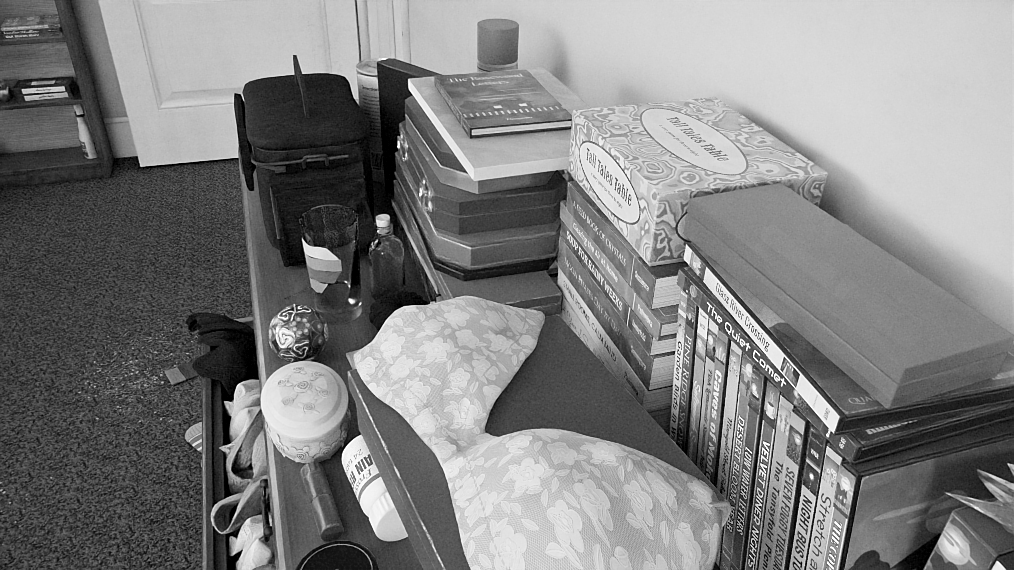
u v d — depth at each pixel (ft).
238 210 9.458
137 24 9.389
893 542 1.493
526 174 2.570
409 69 3.207
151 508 5.671
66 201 9.544
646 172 1.952
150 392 6.708
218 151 10.495
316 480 2.082
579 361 2.071
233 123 10.353
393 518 1.943
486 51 3.650
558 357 2.083
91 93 9.786
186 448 6.173
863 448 1.394
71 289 7.973
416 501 1.666
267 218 3.070
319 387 2.229
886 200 1.923
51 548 5.365
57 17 9.286
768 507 1.688
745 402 1.713
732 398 1.762
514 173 2.394
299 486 2.141
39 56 9.646
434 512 1.642
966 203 1.703
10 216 9.201
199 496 5.774
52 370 6.917
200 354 7.152
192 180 10.101
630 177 1.990
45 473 5.924
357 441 2.094
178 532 5.501
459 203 2.510
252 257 3.133
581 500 1.485
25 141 10.115
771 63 2.267
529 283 2.616
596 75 3.430
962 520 1.304
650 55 2.942
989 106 1.614
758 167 1.993
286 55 10.095
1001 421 1.513
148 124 10.044
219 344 3.814
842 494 1.433
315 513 2.007
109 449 6.145
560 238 2.530
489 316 2.038
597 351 2.376
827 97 2.066
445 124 2.618
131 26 9.381
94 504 5.689
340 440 2.211
